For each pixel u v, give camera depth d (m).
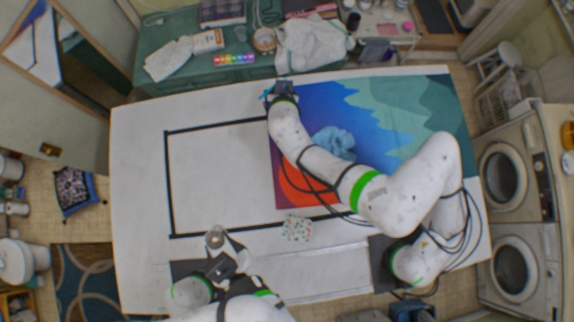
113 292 1.735
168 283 1.045
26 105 0.920
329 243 1.080
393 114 1.192
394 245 1.022
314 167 0.823
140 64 1.223
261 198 1.120
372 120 1.187
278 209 1.110
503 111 1.658
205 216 1.106
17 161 1.880
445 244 0.804
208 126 1.187
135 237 1.085
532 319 1.129
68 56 1.041
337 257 1.067
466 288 1.731
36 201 1.889
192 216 1.106
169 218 1.103
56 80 1.032
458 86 2.077
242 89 1.223
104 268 1.773
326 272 1.055
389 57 1.608
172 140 1.175
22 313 1.521
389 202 0.568
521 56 1.688
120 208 1.112
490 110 1.812
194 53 1.200
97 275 1.759
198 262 1.040
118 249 1.073
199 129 1.185
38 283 1.667
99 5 1.071
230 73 1.282
